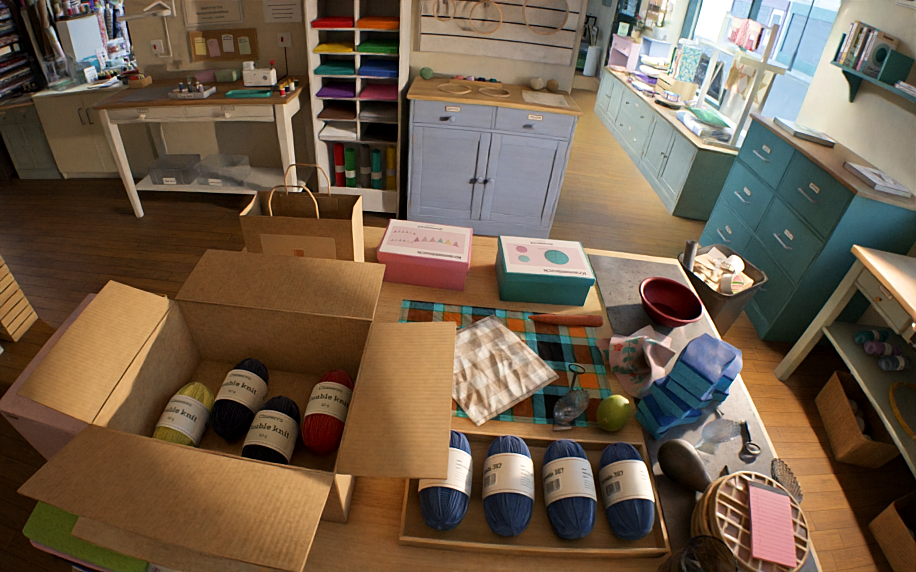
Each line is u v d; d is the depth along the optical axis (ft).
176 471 1.514
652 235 9.068
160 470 1.504
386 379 1.966
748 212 7.245
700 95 9.976
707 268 5.487
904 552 3.395
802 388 5.813
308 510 1.432
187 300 2.321
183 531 1.270
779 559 1.536
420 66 7.921
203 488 1.458
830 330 5.060
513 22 7.179
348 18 7.017
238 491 1.471
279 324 2.362
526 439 2.266
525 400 2.565
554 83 7.547
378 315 3.082
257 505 1.423
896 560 3.488
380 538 1.920
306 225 2.582
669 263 3.755
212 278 2.450
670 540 1.889
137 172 10.253
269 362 2.598
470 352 2.838
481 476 2.173
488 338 2.944
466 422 2.440
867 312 5.896
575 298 3.199
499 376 2.695
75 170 10.144
